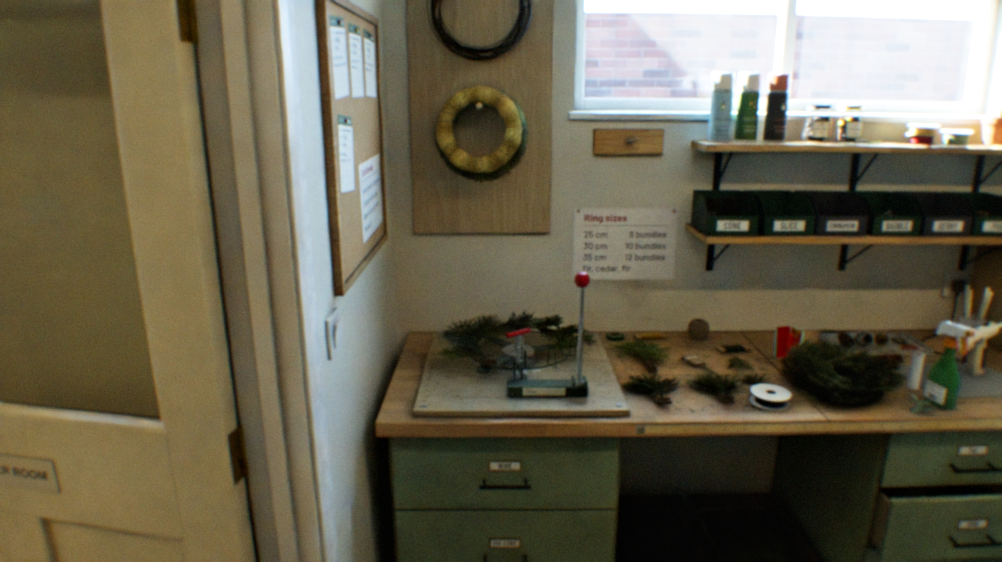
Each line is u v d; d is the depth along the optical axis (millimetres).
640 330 2222
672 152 2062
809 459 2066
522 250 2149
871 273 2166
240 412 1160
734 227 1915
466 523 1709
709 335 2171
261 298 1090
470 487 1680
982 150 1887
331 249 1348
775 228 1915
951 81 5087
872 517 1741
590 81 5109
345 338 1469
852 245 2140
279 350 1128
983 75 2091
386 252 2010
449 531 1716
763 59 5056
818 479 2004
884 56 5041
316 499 1214
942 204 2039
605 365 1890
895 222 1909
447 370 1860
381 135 1821
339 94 1352
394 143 2058
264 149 1036
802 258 2153
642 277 2167
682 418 1613
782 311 2202
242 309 1108
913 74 5076
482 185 2072
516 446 1648
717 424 1597
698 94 5131
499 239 2139
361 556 1615
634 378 1845
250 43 993
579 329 1645
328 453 1253
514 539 1721
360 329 1629
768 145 1888
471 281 2177
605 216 2113
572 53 1984
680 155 2065
